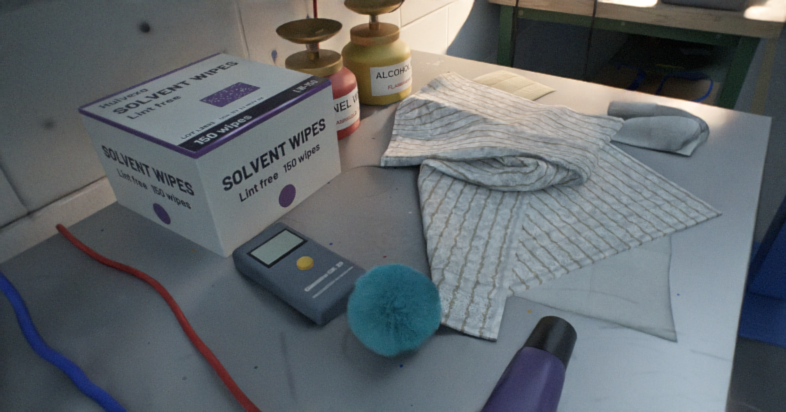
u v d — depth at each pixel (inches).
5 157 22.88
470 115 28.87
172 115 21.16
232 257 21.64
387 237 22.41
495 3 57.88
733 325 17.90
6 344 18.21
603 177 25.39
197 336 17.92
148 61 27.12
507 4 57.14
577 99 33.17
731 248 21.14
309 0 35.67
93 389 16.12
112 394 16.41
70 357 17.65
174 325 18.68
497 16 63.34
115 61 25.67
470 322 18.05
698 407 15.43
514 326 18.18
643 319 18.22
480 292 19.07
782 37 144.53
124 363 17.37
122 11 25.23
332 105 24.45
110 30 25.02
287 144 22.55
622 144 28.31
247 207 21.66
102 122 21.45
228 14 30.44
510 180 23.55
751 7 48.26
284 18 34.24
